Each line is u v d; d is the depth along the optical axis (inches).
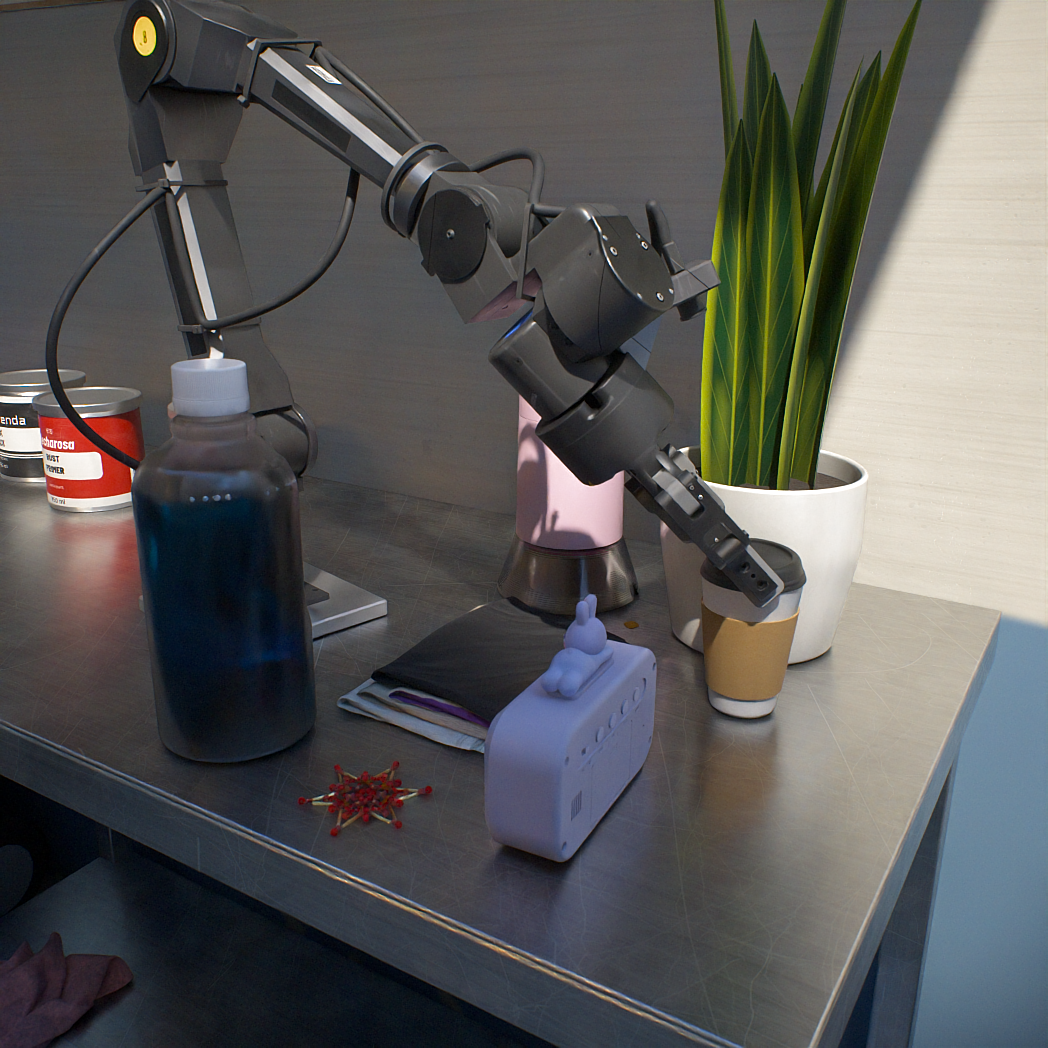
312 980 52.57
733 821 21.85
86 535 39.50
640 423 23.07
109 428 41.76
